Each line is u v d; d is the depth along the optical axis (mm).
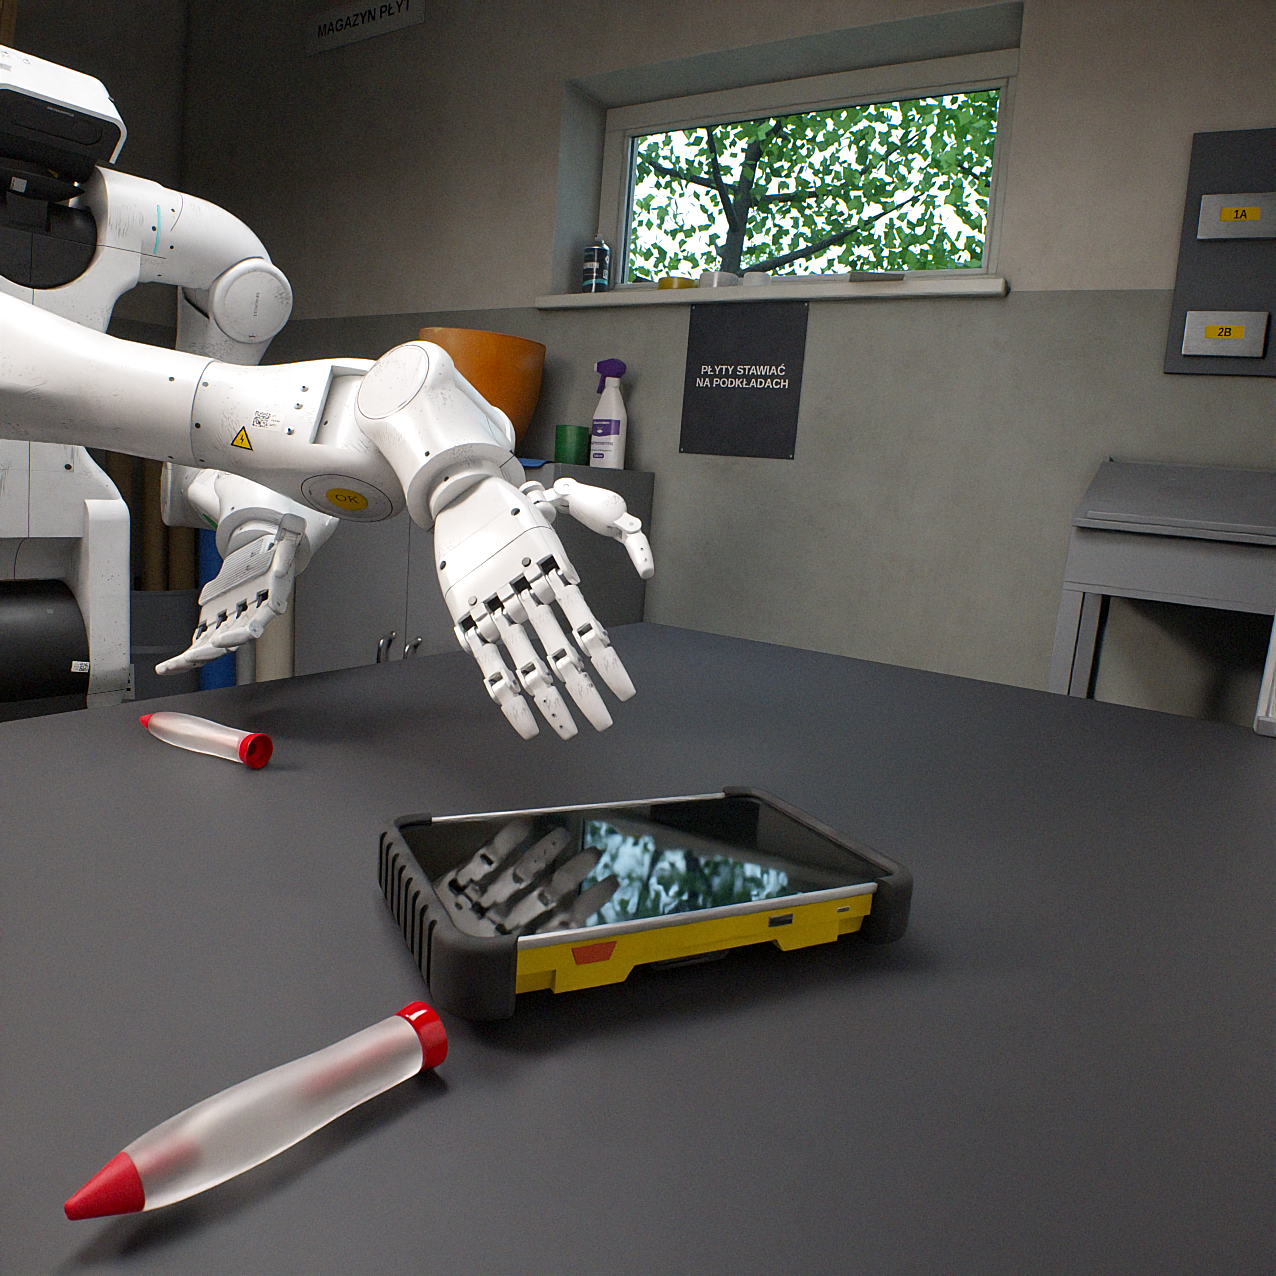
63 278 831
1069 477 1702
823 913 393
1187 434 1590
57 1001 323
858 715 875
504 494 555
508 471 593
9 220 800
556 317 2278
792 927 386
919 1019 361
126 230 854
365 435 602
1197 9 1501
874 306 1861
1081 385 1674
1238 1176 277
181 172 3033
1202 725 945
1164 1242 249
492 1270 228
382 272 2576
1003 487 1767
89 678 925
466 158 2377
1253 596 1191
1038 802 649
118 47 2779
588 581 2003
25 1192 235
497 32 2284
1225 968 416
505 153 2309
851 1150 283
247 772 583
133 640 2801
